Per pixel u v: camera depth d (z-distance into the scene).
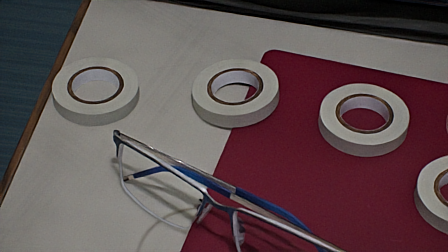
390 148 0.520
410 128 0.535
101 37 0.589
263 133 0.531
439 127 0.536
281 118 0.539
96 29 0.594
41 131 0.533
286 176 0.509
